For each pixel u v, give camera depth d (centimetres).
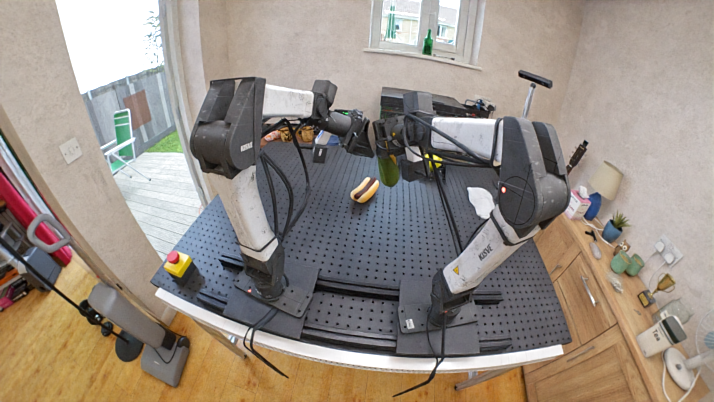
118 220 74.3
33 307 64.2
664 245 42.7
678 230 37.1
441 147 38.0
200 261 58.9
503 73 126.3
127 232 80.3
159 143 334.6
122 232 76.9
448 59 130.1
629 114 64.3
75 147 46.3
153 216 183.2
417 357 42.8
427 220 79.8
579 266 73.7
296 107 40.6
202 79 123.8
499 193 24.2
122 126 191.1
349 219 78.6
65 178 43.7
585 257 70.2
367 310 52.7
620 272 55.1
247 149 27.9
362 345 43.7
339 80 149.7
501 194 23.9
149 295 93.0
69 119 41.3
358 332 45.2
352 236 72.5
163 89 317.9
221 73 140.0
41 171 33.0
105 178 64.9
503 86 132.0
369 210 82.7
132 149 199.5
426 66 135.5
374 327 49.1
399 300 51.5
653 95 46.5
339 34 129.2
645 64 46.6
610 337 43.9
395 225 77.3
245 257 42.0
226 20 122.6
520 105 137.0
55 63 28.9
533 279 58.3
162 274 52.4
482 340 42.2
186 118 137.2
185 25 98.5
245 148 27.4
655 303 40.7
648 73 46.3
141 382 69.2
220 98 26.9
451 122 34.4
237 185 29.5
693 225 30.3
